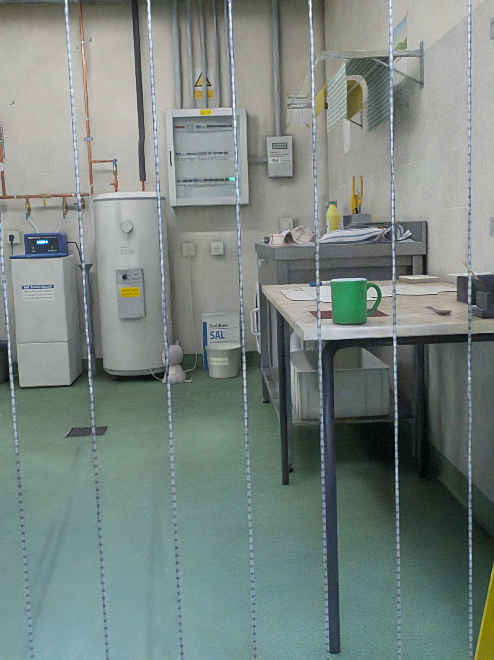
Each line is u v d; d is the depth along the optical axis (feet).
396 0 10.709
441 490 9.099
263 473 9.970
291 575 7.019
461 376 8.555
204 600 6.606
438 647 5.749
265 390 13.950
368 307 6.463
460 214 8.352
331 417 5.492
